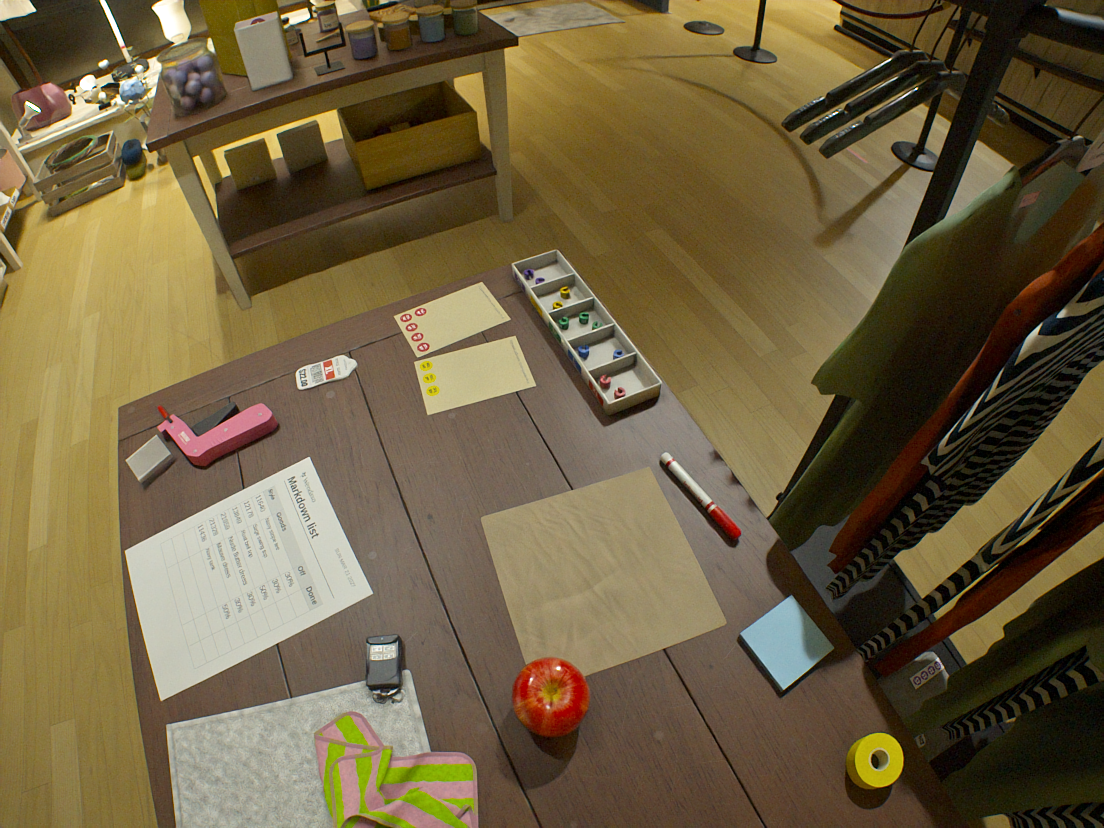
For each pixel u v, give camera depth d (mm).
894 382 714
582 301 900
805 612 618
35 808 1134
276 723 572
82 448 1808
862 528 725
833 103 629
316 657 621
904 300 548
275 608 655
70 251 2558
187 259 2400
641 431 784
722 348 1946
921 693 1090
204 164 2233
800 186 2535
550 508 722
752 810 506
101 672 1352
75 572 1530
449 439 789
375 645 615
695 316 2039
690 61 3445
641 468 751
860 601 1290
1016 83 2971
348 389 848
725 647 611
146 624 640
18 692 1303
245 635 635
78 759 1208
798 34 3896
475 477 753
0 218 2487
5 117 3197
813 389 1830
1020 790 566
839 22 4192
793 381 1853
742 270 2180
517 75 3330
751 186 2529
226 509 735
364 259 2302
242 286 2090
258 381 865
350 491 747
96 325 2188
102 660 1372
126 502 745
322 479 759
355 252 2333
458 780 540
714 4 4300
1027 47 2825
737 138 2803
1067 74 2616
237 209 2173
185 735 559
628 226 2358
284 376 869
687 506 716
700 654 608
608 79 3258
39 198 2930
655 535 694
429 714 583
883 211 2427
